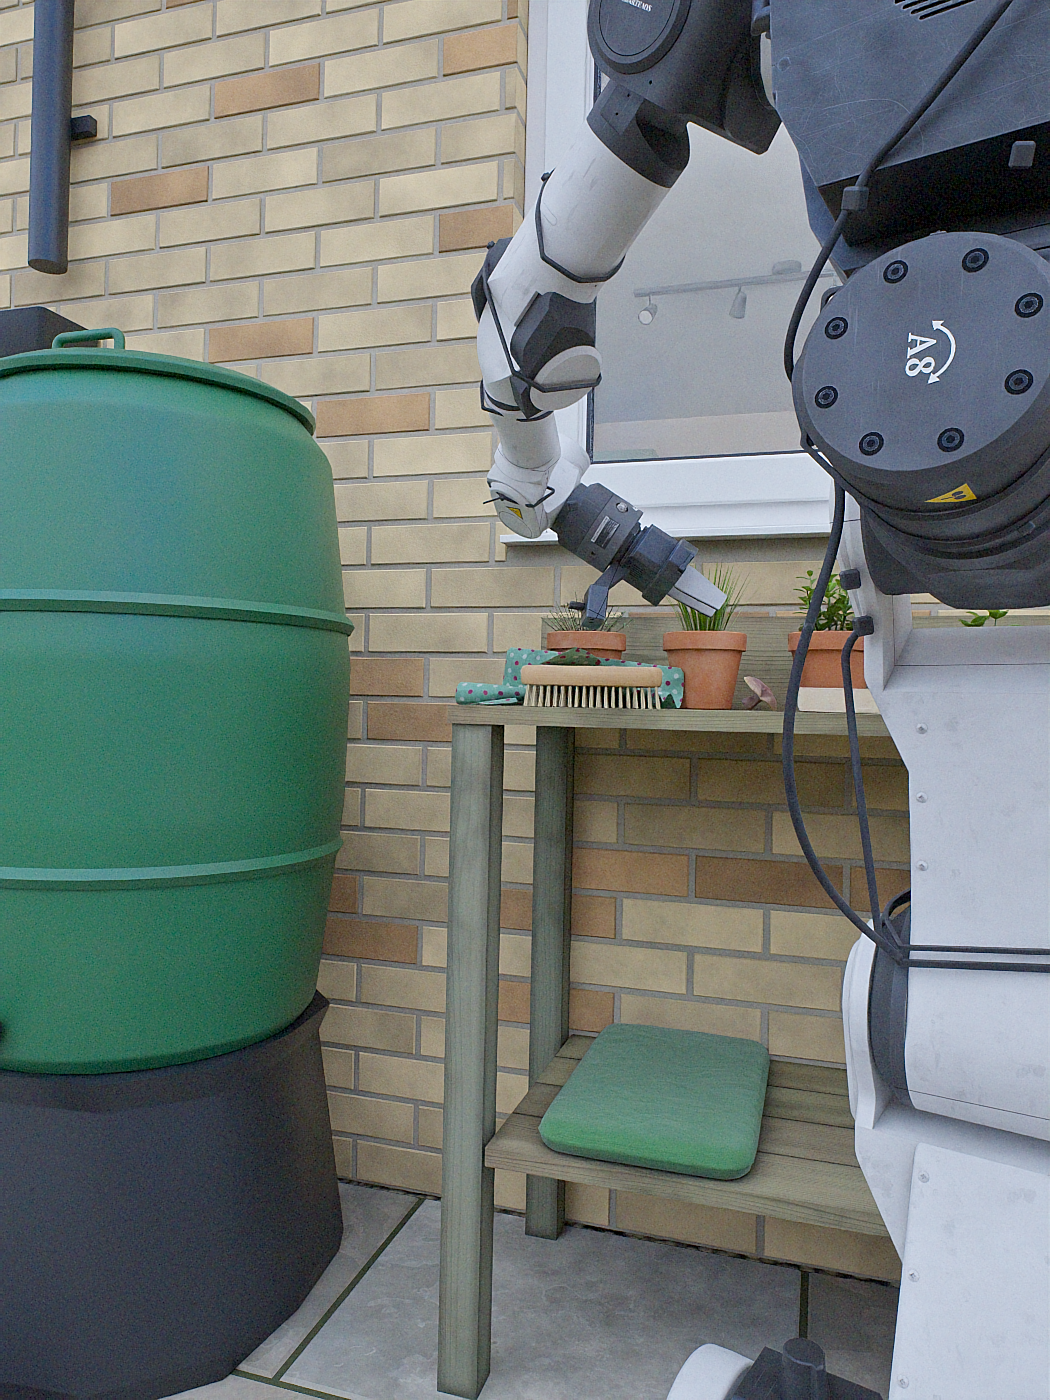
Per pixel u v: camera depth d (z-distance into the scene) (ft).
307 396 5.574
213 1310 3.803
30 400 3.745
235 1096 4.017
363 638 5.436
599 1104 3.854
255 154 5.703
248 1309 3.944
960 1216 2.051
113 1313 3.645
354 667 5.443
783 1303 4.382
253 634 3.906
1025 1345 1.904
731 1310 4.323
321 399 5.546
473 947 3.759
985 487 1.386
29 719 3.608
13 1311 3.667
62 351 3.817
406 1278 4.508
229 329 5.729
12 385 3.856
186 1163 3.831
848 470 1.410
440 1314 3.776
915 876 2.072
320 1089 4.660
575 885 5.038
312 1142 4.515
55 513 3.668
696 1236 4.823
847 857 4.637
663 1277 4.560
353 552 5.460
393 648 5.371
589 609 3.719
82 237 6.061
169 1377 3.707
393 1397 3.739
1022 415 1.276
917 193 1.729
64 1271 3.651
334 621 4.305
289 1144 4.294
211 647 3.783
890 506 1.499
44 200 5.819
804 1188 3.459
